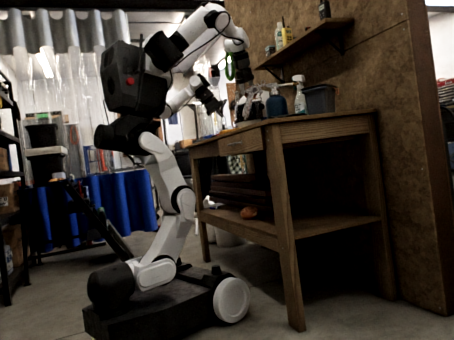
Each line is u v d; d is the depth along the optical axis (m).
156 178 1.842
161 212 6.346
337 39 1.904
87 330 1.672
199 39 5.963
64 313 2.153
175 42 1.663
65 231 3.842
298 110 2.091
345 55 1.863
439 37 6.338
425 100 1.510
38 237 3.531
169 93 7.860
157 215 5.471
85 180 3.930
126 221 3.980
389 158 1.677
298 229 1.677
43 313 2.201
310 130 1.601
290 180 2.549
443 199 1.523
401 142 1.600
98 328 1.559
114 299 1.575
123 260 3.103
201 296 1.681
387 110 1.651
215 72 7.686
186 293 1.714
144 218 4.081
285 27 2.356
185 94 2.167
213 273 1.798
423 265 1.574
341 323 1.577
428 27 1.531
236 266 2.611
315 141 1.710
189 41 1.657
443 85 5.888
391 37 1.578
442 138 1.534
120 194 3.958
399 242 1.685
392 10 1.554
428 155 1.504
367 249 1.896
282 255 1.596
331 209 2.076
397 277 1.724
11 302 2.450
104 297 1.563
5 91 3.346
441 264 1.506
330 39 1.957
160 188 1.858
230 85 8.309
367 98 1.758
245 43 1.882
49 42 3.799
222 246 3.225
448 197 1.533
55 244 3.922
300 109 2.076
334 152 2.050
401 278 1.701
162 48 1.630
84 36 4.149
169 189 1.820
